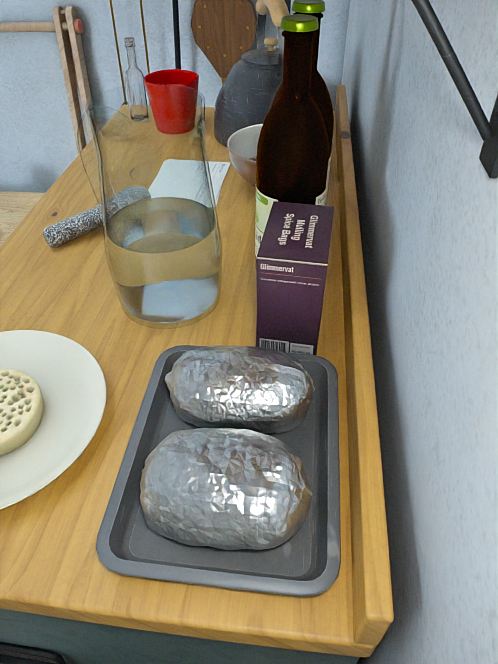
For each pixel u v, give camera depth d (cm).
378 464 34.6
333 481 37.0
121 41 137.7
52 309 54.9
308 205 47.3
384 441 43.7
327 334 51.6
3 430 40.2
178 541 33.0
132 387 46.5
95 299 56.1
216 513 31.3
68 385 45.6
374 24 70.8
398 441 38.3
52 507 37.7
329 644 31.2
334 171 79.2
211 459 33.0
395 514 37.2
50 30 134.5
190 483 32.2
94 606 32.5
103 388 43.9
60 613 33.5
